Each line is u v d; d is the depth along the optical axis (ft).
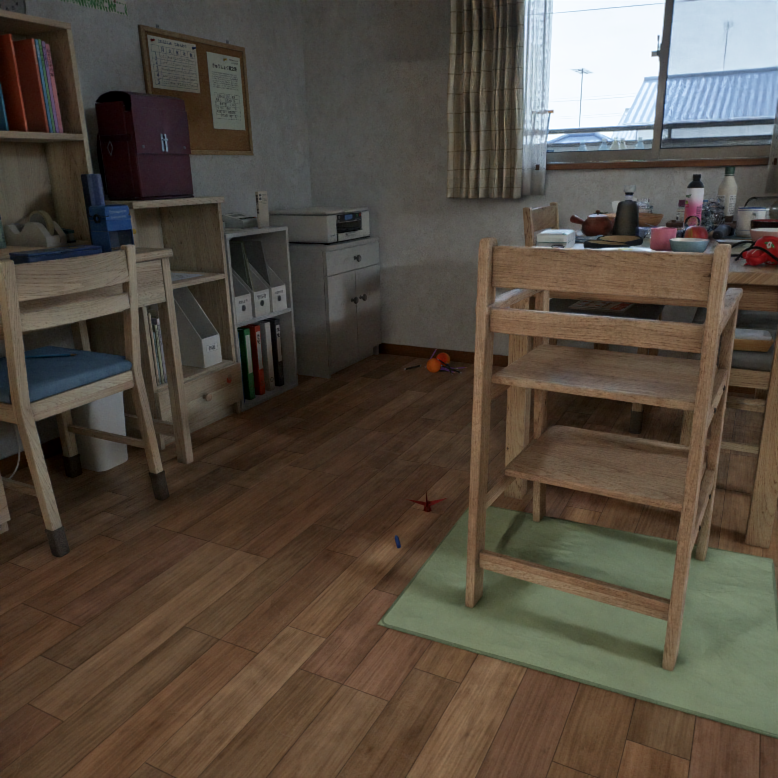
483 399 4.759
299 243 10.859
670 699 4.239
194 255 9.106
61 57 7.114
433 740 3.999
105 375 6.410
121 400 7.819
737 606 5.116
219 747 3.985
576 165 10.037
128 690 4.446
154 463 6.943
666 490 4.936
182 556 6.002
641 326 4.148
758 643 4.715
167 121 7.943
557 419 9.062
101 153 8.040
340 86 11.483
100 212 6.715
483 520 5.090
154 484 7.012
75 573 5.782
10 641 4.947
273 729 4.105
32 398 5.772
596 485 5.039
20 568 5.875
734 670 4.468
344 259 10.955
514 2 9.531
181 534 6.372
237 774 3.803
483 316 4.594
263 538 6.267
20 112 6.723
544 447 5.748
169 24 9.033
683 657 4.600
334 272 10.741
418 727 4.095
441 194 11.198
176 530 6.446
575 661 4.585
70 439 7.534
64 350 7.045
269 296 9.982
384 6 10.759
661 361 5.071
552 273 4.361
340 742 4.000
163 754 3.946
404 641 4.848
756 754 3.852
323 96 11.679
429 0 10.415
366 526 6.437
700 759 3.828
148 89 8.787
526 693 4.340
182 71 9.264
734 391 9.955
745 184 9.186
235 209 10.606
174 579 5.661
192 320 9.293
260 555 5.988
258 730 4.101
